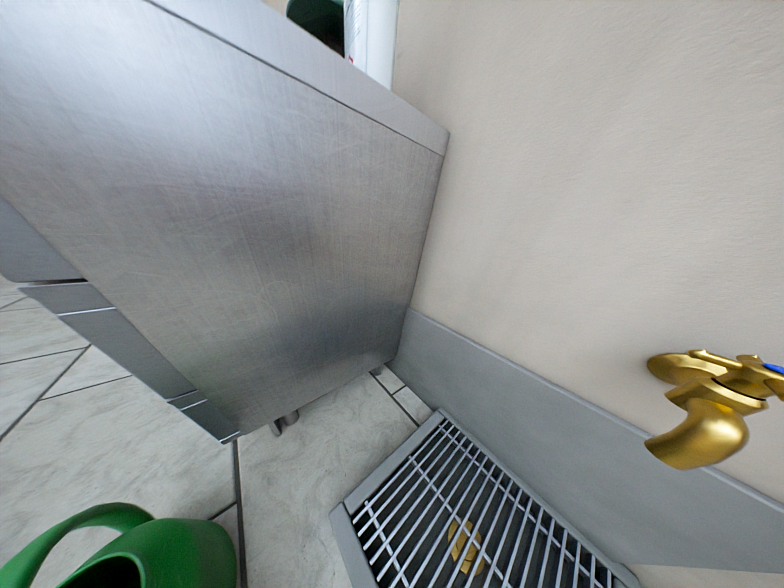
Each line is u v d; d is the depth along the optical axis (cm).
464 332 40.4
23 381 54.6
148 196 15.2
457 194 32.4
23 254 13.4
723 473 19.5
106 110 12.4
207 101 14.6
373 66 22.9
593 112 19.1
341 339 40.7
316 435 48.1
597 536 30.5
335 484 39.6
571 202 22.2
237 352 27.3
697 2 14.0
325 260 28.2
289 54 15.9
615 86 17.7
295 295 28.2
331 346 39.8
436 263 40.5
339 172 23.1
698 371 17.9
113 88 12.2
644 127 17.2
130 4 11.2
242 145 16.9
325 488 38.9
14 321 78.7
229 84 14.8
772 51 12.8
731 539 19.8
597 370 25.1
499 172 26.8
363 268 33.8
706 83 14.6
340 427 50.5
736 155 14.6
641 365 21.9
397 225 33.4
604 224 20.8
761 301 15.6
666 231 18.0
